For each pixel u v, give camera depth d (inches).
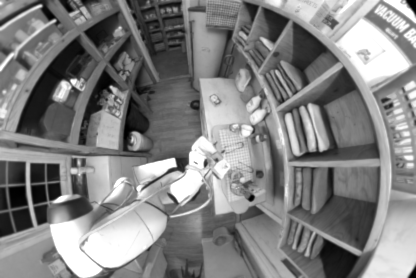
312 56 5.32
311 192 5.92
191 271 38.96
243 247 33.52
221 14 13.94
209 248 39.21
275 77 10.50
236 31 13.77
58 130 7.53
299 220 5.61
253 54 12.88
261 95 22.25
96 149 19.40
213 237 45.04
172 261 42.22
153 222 5.28
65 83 7.39
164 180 12.24
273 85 11.18
